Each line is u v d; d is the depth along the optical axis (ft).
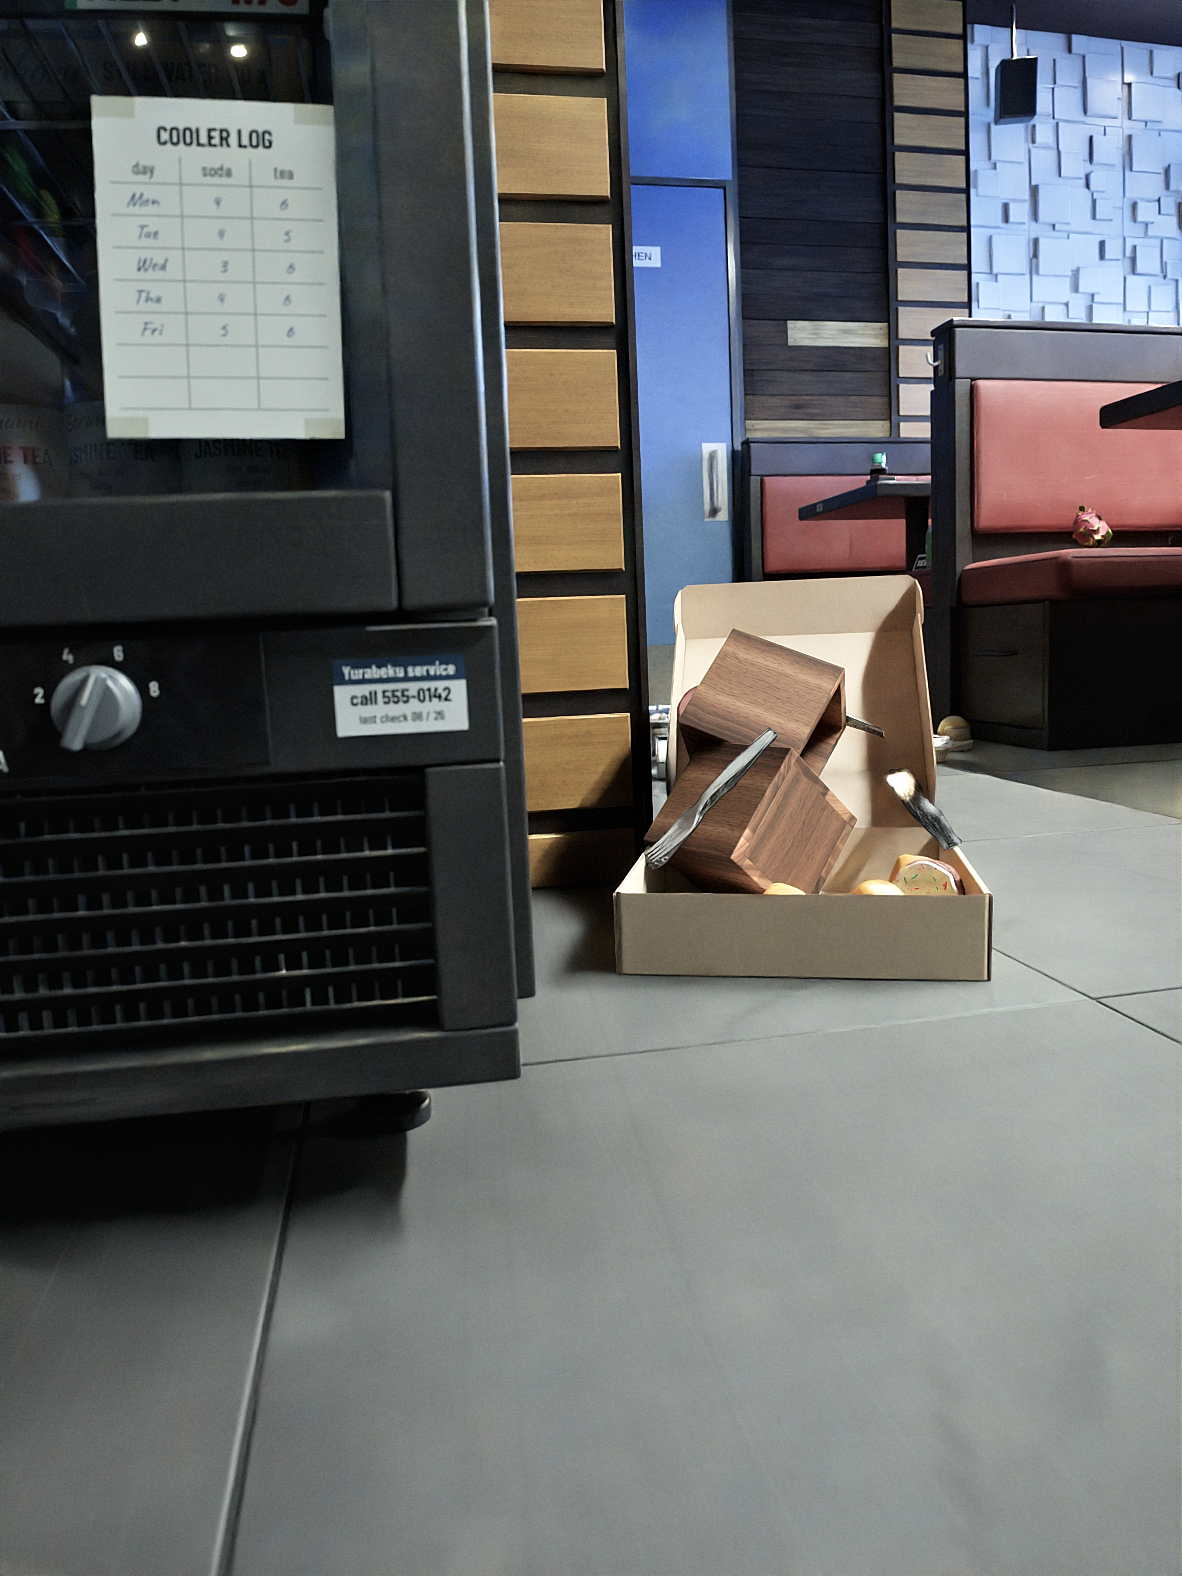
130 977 1.775
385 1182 1.936
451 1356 1.444
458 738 1.676
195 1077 1.673
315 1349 1.468
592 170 3.868
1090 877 3.995
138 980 1.753
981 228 15.425
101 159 1.472
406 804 1.819
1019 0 14.394
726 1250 1.673
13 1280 1.653
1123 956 3.038
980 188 15.294
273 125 1.507
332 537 1.564
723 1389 1.356
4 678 1.533
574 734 4.137
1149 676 7.977
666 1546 1.114
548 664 4.089
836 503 11.412
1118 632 7.881
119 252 1.494
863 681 4.297
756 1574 1.072
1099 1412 1.272
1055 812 5.378
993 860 4.365
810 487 13.779
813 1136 2.044
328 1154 2.053
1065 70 15.282
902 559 14.140
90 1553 1.122
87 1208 1.874
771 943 2.984
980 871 4.180
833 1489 1.180
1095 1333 1.420
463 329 1.557
